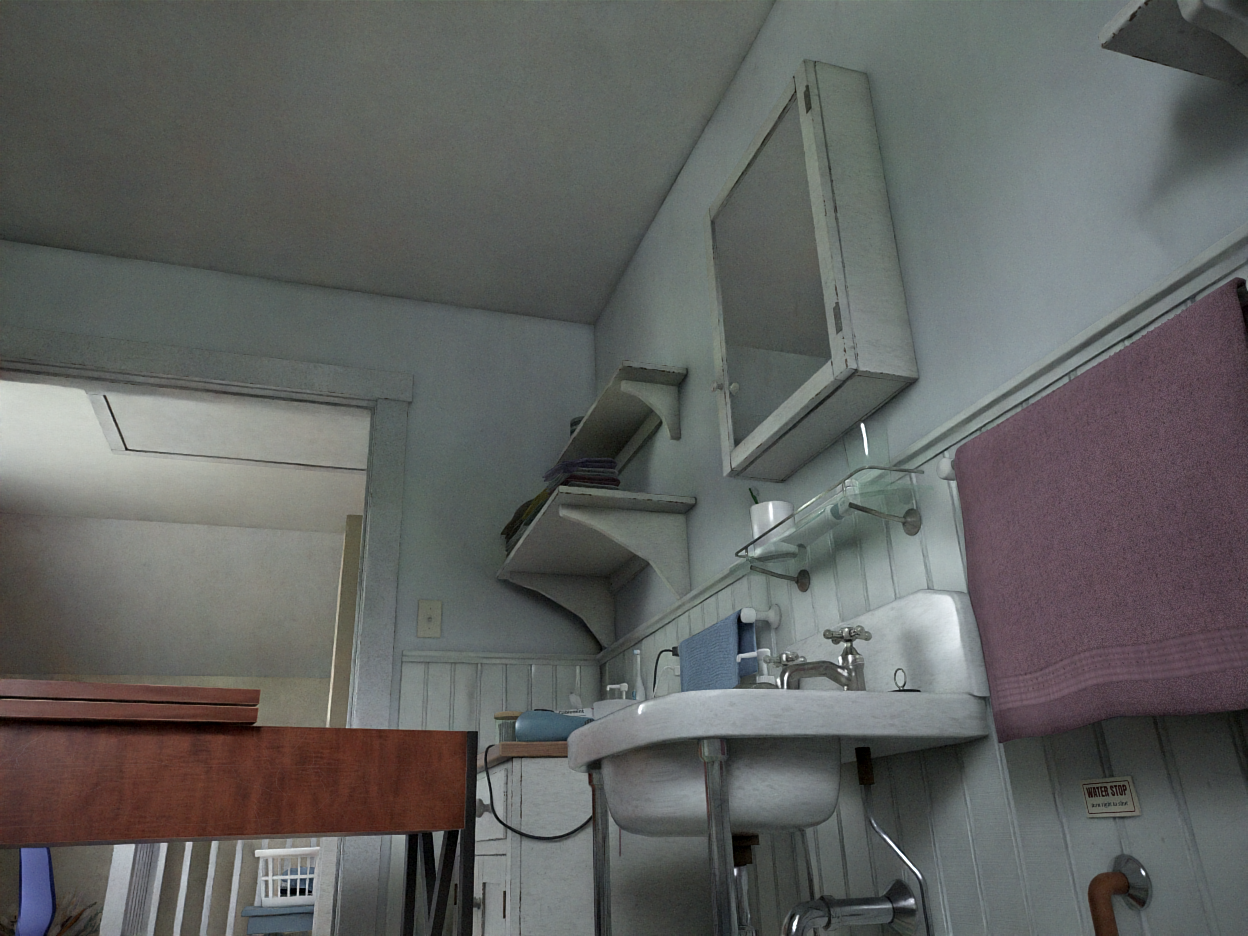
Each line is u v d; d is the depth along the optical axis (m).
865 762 1.297
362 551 2.807
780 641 1.769
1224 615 0.821
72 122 2.348
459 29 2.118
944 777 1.286
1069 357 1.121
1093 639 0.947
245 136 2.408
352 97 2.296
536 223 2.779
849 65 1.736
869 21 1.682
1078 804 1.064
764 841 1.762
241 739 1.535
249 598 5.449
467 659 2.729
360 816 1.588
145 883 5.004
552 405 3.158
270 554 5.345
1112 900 1.010
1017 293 1.248
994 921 1.174
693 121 2.410
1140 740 0.993
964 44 1.409
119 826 1.410
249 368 2.844
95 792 1.409
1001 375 1.263
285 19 2.080
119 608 5.287
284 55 2.172
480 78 2.253
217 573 5.324
